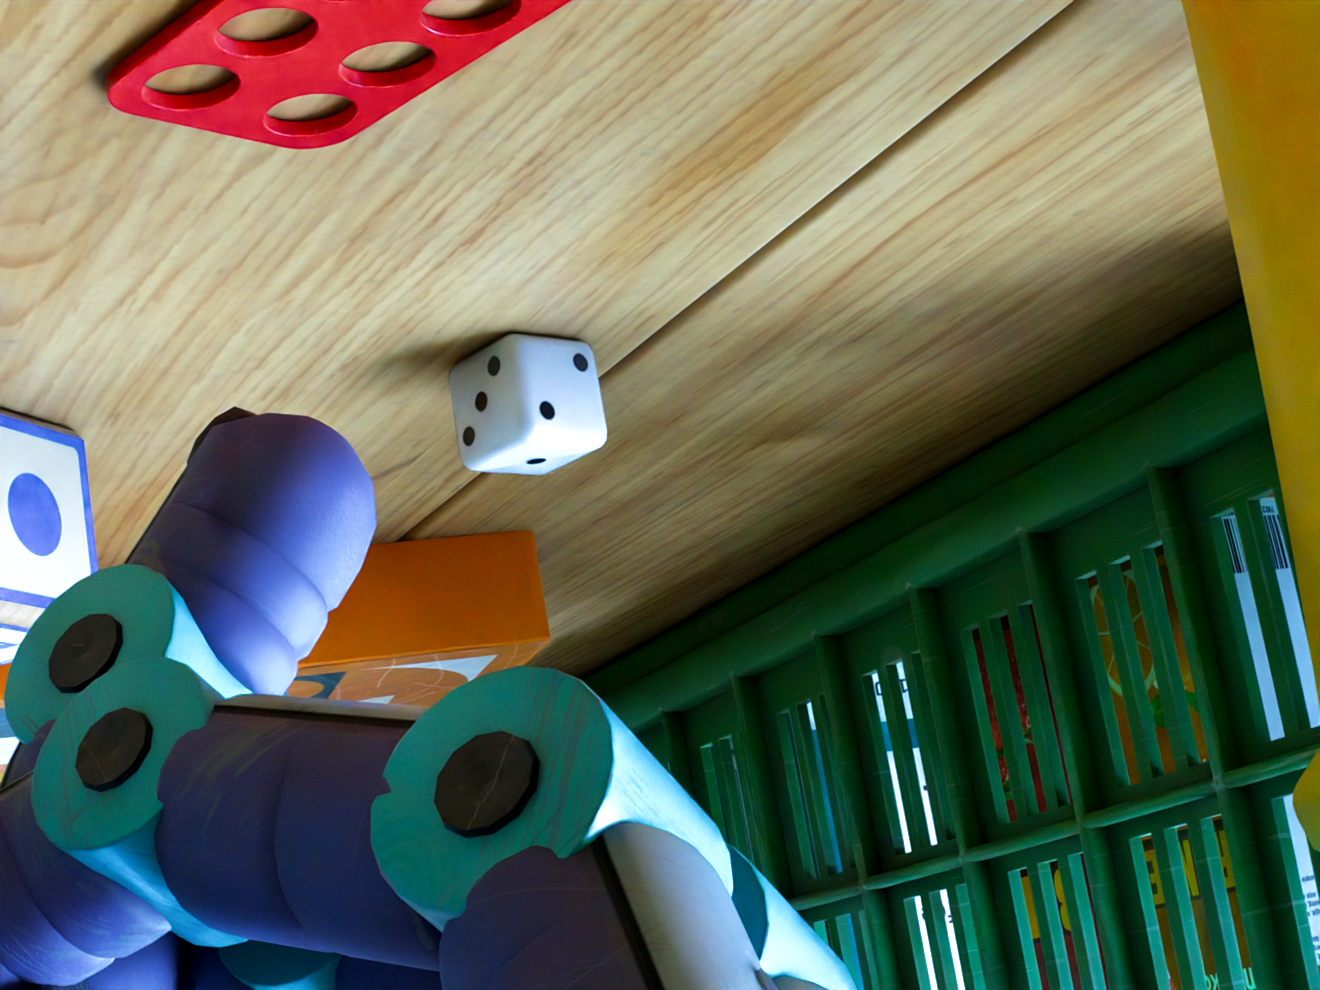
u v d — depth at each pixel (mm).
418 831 112
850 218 306
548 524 450
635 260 308
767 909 123
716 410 389
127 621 148
